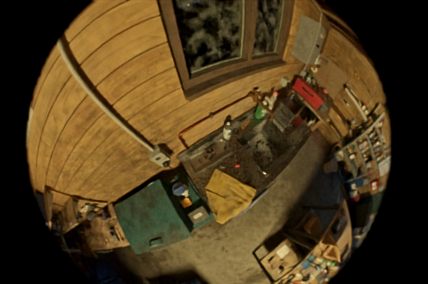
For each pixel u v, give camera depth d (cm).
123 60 19.1
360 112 55.4
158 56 24.9
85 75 13.0
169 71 31.4
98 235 49.4
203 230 129.3
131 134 38.6
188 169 79.2
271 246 104.3
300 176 146.2
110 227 57.2
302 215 116.9
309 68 94.5
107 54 14.2
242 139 94.7
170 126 53.5
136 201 69.4
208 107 59.1
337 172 130.6
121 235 55.2
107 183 51.2
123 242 52.1
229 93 59.2
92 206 50.0
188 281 74.3
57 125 11.4
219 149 83.6
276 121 90.6
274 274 58.5
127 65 21.1
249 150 106.1
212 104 59.5
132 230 58.3
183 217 69.9
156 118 44.2
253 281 72.0
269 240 110.2
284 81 77.4
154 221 62.9
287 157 76.1
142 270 84.8
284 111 77.2
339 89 86.3
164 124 49.9
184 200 78.7
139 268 86.3
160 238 56.9
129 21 10.6
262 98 87.9
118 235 54.7
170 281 78.9
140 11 9.7
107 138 33.6
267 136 106.9
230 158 80.3
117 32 11.2
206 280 83.7
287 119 78.6
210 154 76.0
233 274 87.5
